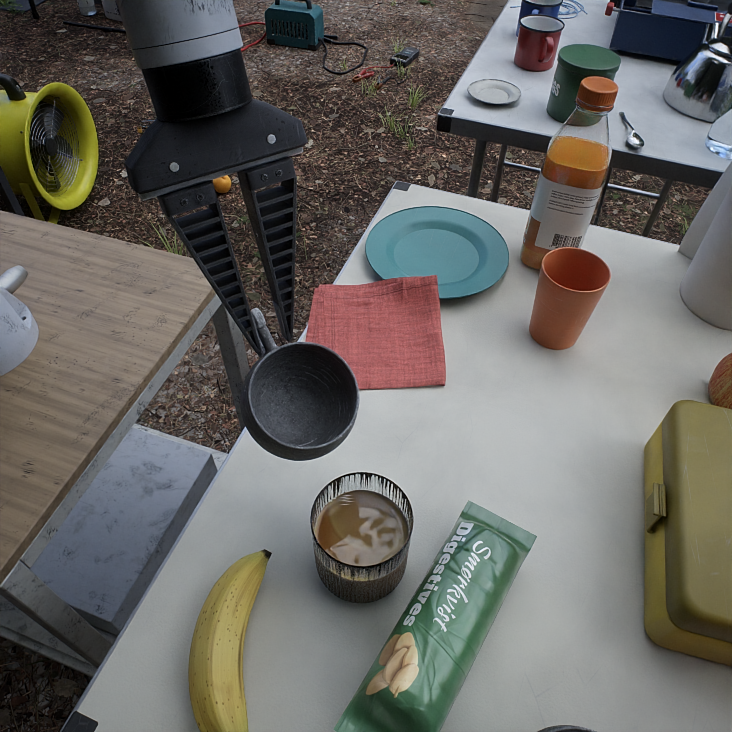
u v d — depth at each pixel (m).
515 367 0.677
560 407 0.641
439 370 0.662
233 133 0.364
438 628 0.428
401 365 0.670
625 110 1.085
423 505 0.564
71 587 0.948
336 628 0.490
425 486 0.577
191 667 0.443
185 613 0.495
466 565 0.459
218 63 0.330
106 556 0.983
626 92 1.134
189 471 1.090
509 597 0.509
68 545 0.993
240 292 0.422
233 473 0.582
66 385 0.684
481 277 0.754
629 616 0.499
